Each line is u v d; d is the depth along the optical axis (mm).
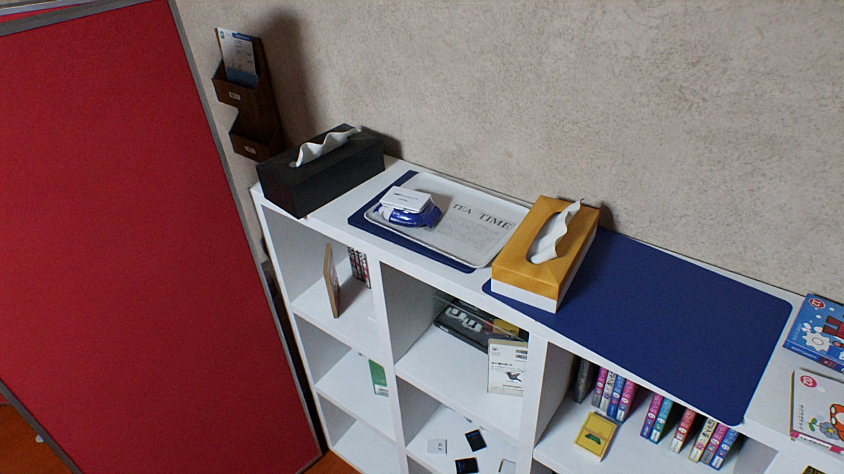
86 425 1200
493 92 1069
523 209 1099
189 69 1036
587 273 961
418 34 1108
